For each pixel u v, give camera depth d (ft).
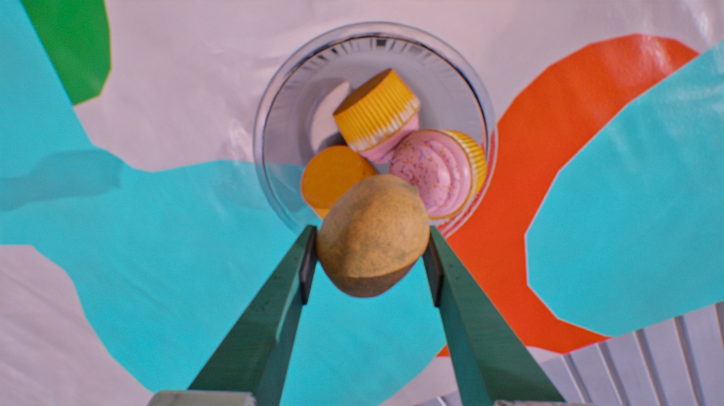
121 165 0.978
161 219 1.055
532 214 0.998
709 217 0.980
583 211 0.987
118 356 1.350
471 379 0.254
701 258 1.043
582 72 0.821
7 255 1.142
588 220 1.000
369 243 0.342
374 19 0.788
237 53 0.832
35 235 1.100
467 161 0.611
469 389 0.259
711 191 0.945
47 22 0.817
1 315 1.271
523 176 0.946
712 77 0.815
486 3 0.765
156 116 0.910
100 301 1.220
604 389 1.333
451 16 0.779
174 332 1.277
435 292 0.361
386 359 1.299
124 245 1.105
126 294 1.200
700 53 0.793
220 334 1.272
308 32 0.805
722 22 0.764
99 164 0.979
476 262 1.082
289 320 0.315
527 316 1.175
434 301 0.366
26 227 1.088
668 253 1.040
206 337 1.282
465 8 0.771
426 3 0.769
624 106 0.853
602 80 0.827
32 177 1.006
